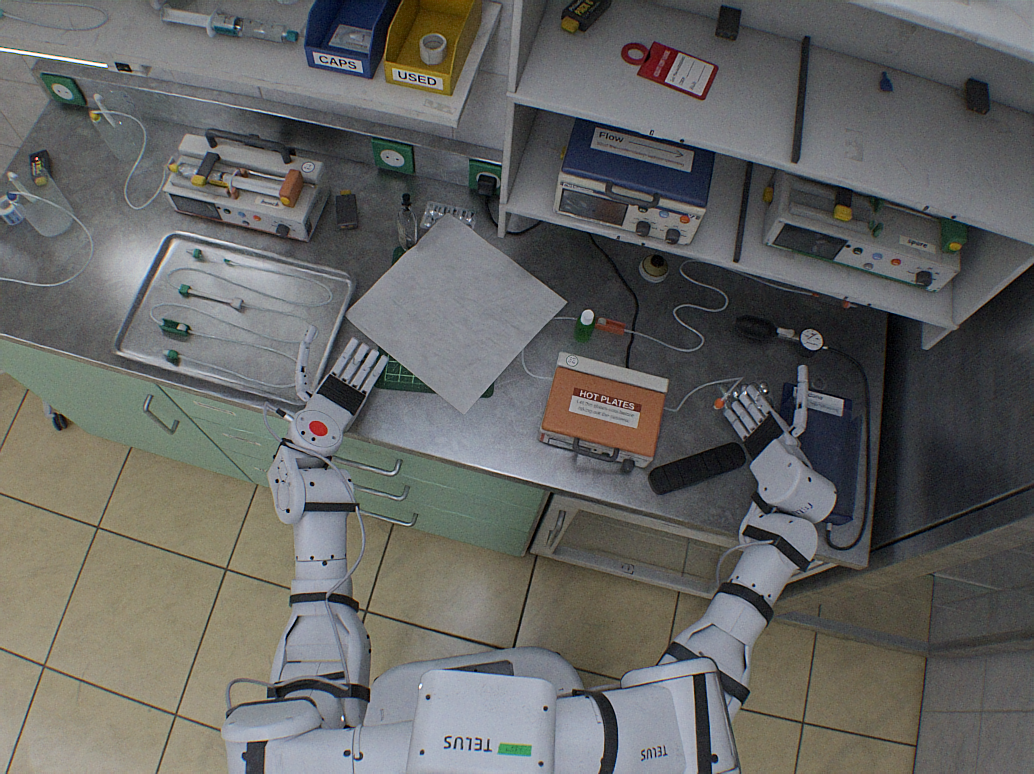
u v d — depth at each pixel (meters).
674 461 1.364
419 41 1.089
